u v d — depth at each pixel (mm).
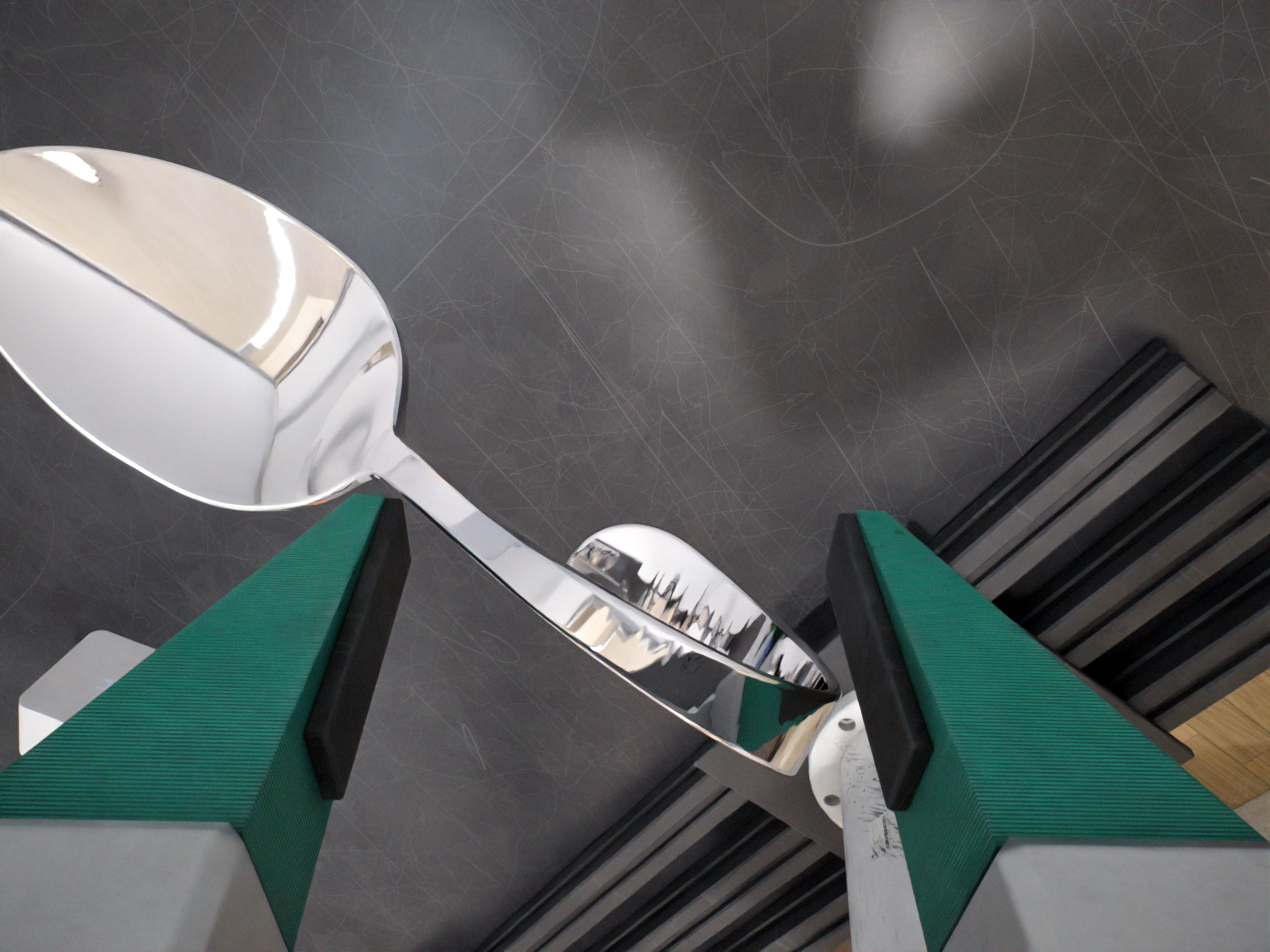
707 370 412
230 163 400
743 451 429
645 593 122
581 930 577
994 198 358
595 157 374
